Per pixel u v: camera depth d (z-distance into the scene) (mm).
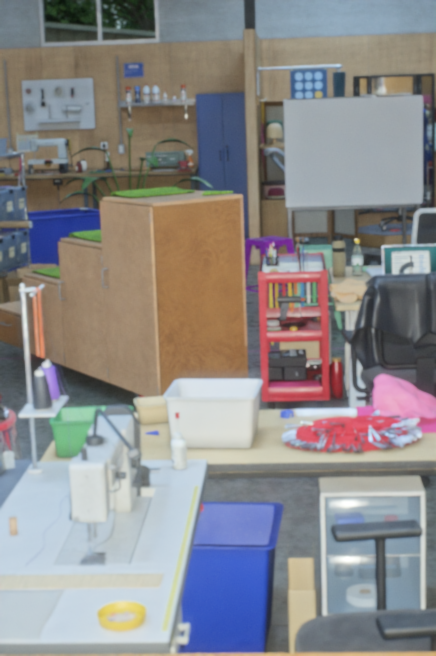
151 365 6752
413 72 14747
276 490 5575
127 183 15215
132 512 3146
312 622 3124
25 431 6704
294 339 6591
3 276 10344
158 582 2683
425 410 3946
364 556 3993
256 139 12447
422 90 14667
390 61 14736
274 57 14804
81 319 7406
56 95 14982
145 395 6859
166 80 14932
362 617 3147
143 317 6752
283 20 14722
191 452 3716
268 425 3984
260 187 13231
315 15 14689
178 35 14827
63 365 7714
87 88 14982
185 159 14970
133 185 15216
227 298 6899
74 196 15286
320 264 6875
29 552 2895
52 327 7773
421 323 5341
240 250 6901
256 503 4178
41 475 3479
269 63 14833
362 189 10111
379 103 9963
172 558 2826
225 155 14628
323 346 6587
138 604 2529
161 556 2841
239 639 3896
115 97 15009
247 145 12464
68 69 14973
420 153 10027
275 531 3908
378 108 9972
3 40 14958
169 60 14882
